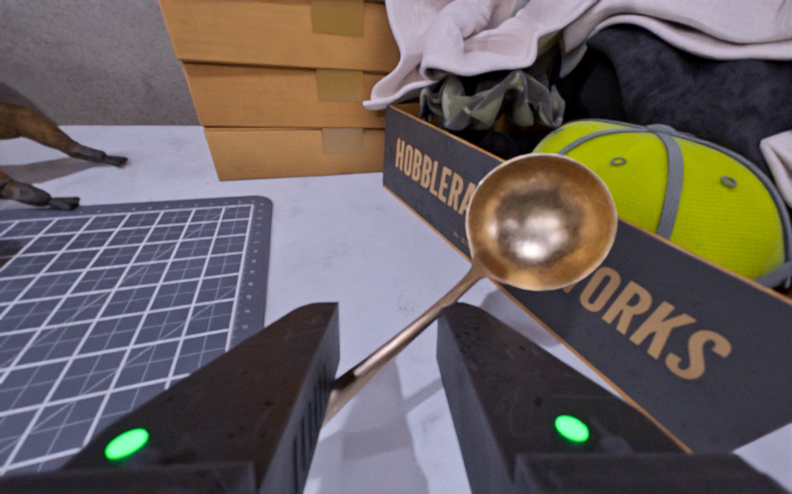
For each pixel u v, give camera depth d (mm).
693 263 128
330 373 97
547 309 199
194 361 162
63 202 257
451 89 240
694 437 145
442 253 264
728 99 182
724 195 162
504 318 210
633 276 149
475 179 225
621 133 199
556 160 120
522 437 53
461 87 246
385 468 134
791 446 158
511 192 140
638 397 163
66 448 127
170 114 522
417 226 296
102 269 209
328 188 343
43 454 124
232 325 182
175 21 242
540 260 137
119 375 153
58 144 304
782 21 173
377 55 301
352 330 191
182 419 56
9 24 405
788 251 164
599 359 177
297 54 280
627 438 54
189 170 347
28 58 429
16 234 230
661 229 164
